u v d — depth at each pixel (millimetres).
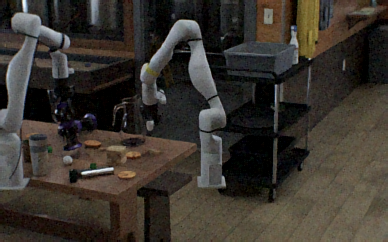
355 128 6467
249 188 4946
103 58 5917
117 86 6002
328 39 6635
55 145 3507
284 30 5293
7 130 2816
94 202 4700
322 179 5121
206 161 2885
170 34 2969
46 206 4634
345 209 4559
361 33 8091
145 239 3869
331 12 6073
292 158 5185
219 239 4118
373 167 5380
